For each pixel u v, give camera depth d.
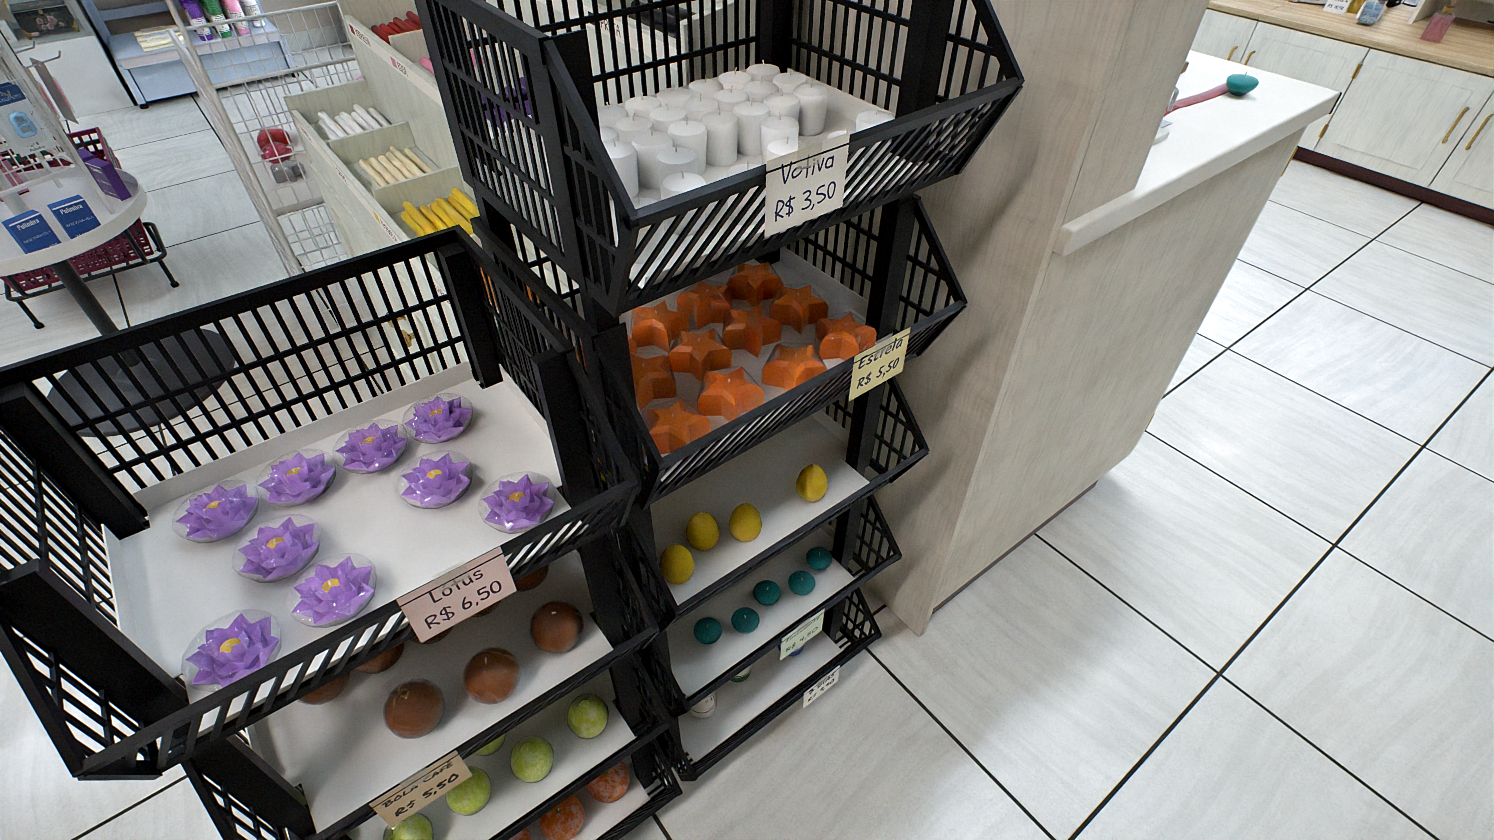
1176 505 1.727
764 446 1.119
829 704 1.384
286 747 0.797
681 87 0.829
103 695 0.533
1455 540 1.655
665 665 0.965
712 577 0.952
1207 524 1.687
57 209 1.594
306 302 2.310
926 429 1.185
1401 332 2.200
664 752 1.248
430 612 0.566
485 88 0.590
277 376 2.057
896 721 1.361
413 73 1.281
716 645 1.141
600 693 1.086
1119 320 1.161
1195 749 1.325
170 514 0.726
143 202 1.767
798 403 0.763
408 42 1.370
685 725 1.290
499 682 0.802
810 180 0.558
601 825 1.175
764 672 1.360
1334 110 2.825
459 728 0.812
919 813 1.249
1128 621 1.509
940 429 1.158
